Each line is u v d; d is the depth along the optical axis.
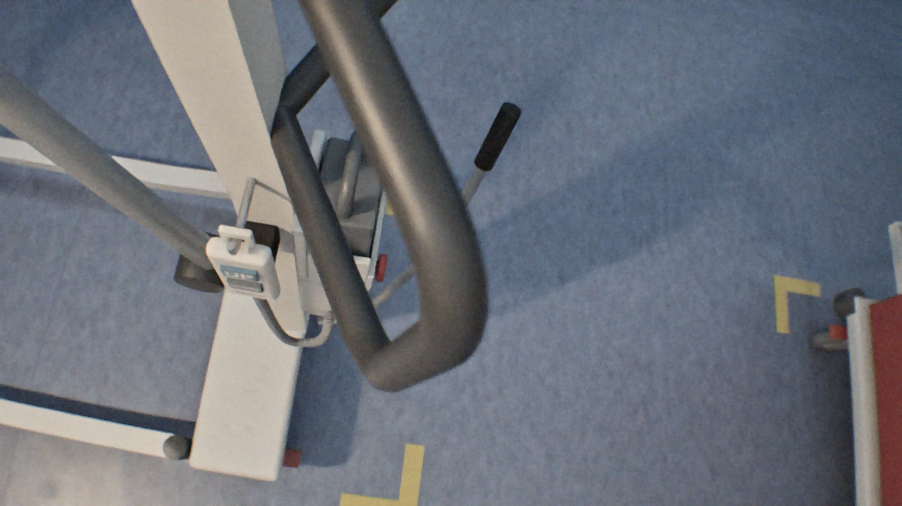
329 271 0.416
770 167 1.758
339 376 1.346
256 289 0.608
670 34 1.854
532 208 1.564
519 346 1.441
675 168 1.688
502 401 1.392
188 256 0.823
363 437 1.313
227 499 1.220
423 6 1.712
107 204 1.371
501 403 1.390
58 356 1.244
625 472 1.387
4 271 1.276
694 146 1.726
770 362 1.548
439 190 0.221
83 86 1.453
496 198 1.555
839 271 1.686
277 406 1.098
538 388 1.417
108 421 1.223
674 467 1.411
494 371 1.411
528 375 1.422
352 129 1.545
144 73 1.494
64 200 1.354
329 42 0.226
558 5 1.805
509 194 1.565
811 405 1.530
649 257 1.580
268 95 0.451
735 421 1.477
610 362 1.468
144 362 1.277
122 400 1.243
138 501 1.184
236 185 0.564
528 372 1.425
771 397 1.516
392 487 1.289
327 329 0.853
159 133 1.450
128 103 1.460
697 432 1.450
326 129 1.533
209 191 1.297
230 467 1.048
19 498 1.137
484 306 0.240
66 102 1.431
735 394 1.500
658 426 1.437
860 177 1.823
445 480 1.313
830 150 1.832
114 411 1.232
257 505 1.227
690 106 1.772
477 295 0.231
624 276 1.549
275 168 0.523
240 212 0.533
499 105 1.647
